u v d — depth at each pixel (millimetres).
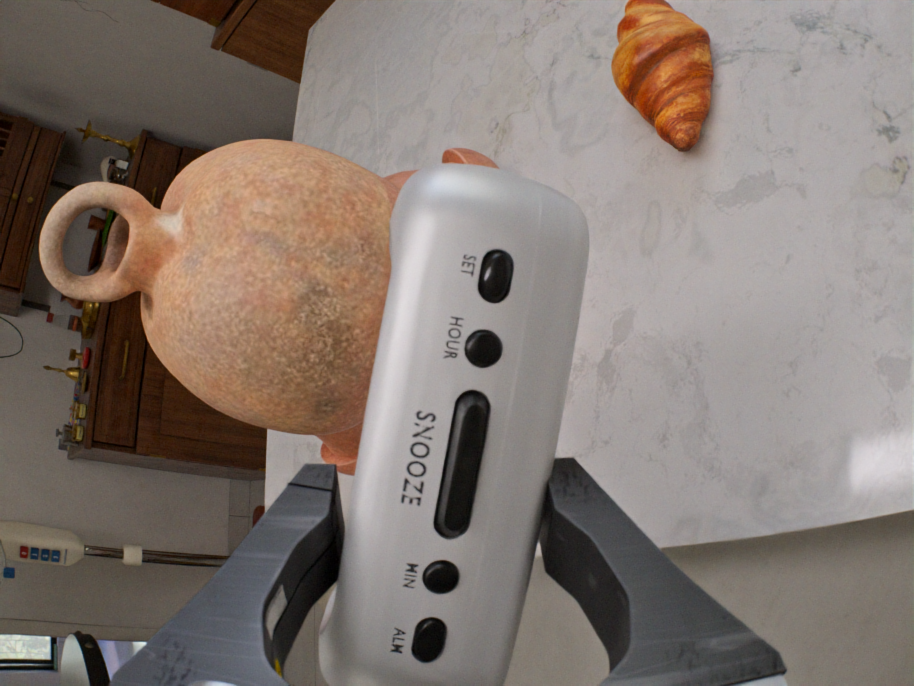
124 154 2127
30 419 1869
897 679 679
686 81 313
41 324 1969
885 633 711
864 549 774
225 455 1912
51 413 1929
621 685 109
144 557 1352
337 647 154
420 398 155
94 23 1481
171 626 118
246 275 313
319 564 154
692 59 311
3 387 1823
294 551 143
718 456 289
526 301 159
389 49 643
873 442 230
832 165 266
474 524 156
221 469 2005
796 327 270
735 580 929
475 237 157
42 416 1903
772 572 883
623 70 332
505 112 468
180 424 1830
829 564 812
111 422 1683
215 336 313
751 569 913
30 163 1832
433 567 152
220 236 317
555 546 160
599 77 399
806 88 281
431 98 554
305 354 328
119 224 347
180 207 343
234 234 316
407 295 157
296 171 330
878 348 236
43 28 1460
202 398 355
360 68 688
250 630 120
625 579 134
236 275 313
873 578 750
